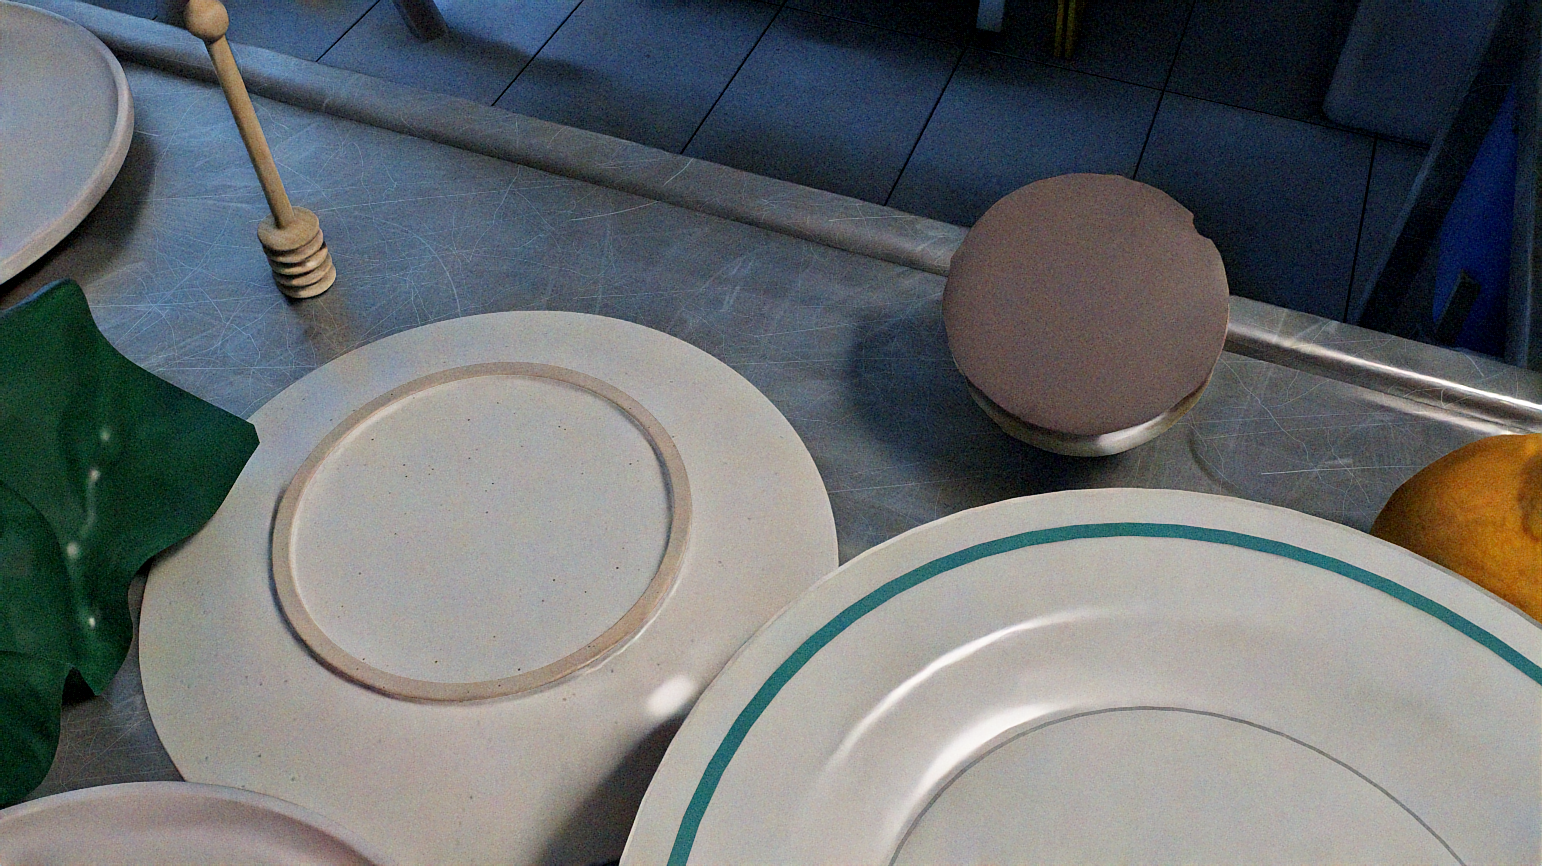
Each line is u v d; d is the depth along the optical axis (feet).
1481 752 0.917
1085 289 1.244
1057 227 1.265
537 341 1.412
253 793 1.074
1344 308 5.558
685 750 0.902
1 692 1.083
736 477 1.291
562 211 1.614
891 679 0.948
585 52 6.731
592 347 1.409
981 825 0.918
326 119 1.730
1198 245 1.232
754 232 1.589
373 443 1.300
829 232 1.563
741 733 0.912
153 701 1.180
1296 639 0.971
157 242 1.581
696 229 1.593
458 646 1.155
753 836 0.872
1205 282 1.223
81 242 1.582
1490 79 3.850
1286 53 6.705
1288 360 1.443
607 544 1.223
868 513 1.325
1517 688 0.936
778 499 1.294
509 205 1.621
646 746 1.124
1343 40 6.234
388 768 1.102
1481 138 3.988
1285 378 1.437
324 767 1.109
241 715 1.143
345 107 1.722
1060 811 0.924
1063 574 1.000
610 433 1.307
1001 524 1.021
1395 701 0.946
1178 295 1.225
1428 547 1.105
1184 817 0.921
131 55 1.806
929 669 0.955
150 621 1.229
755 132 6.316
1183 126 6.335
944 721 0.951
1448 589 0.982
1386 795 0.931
